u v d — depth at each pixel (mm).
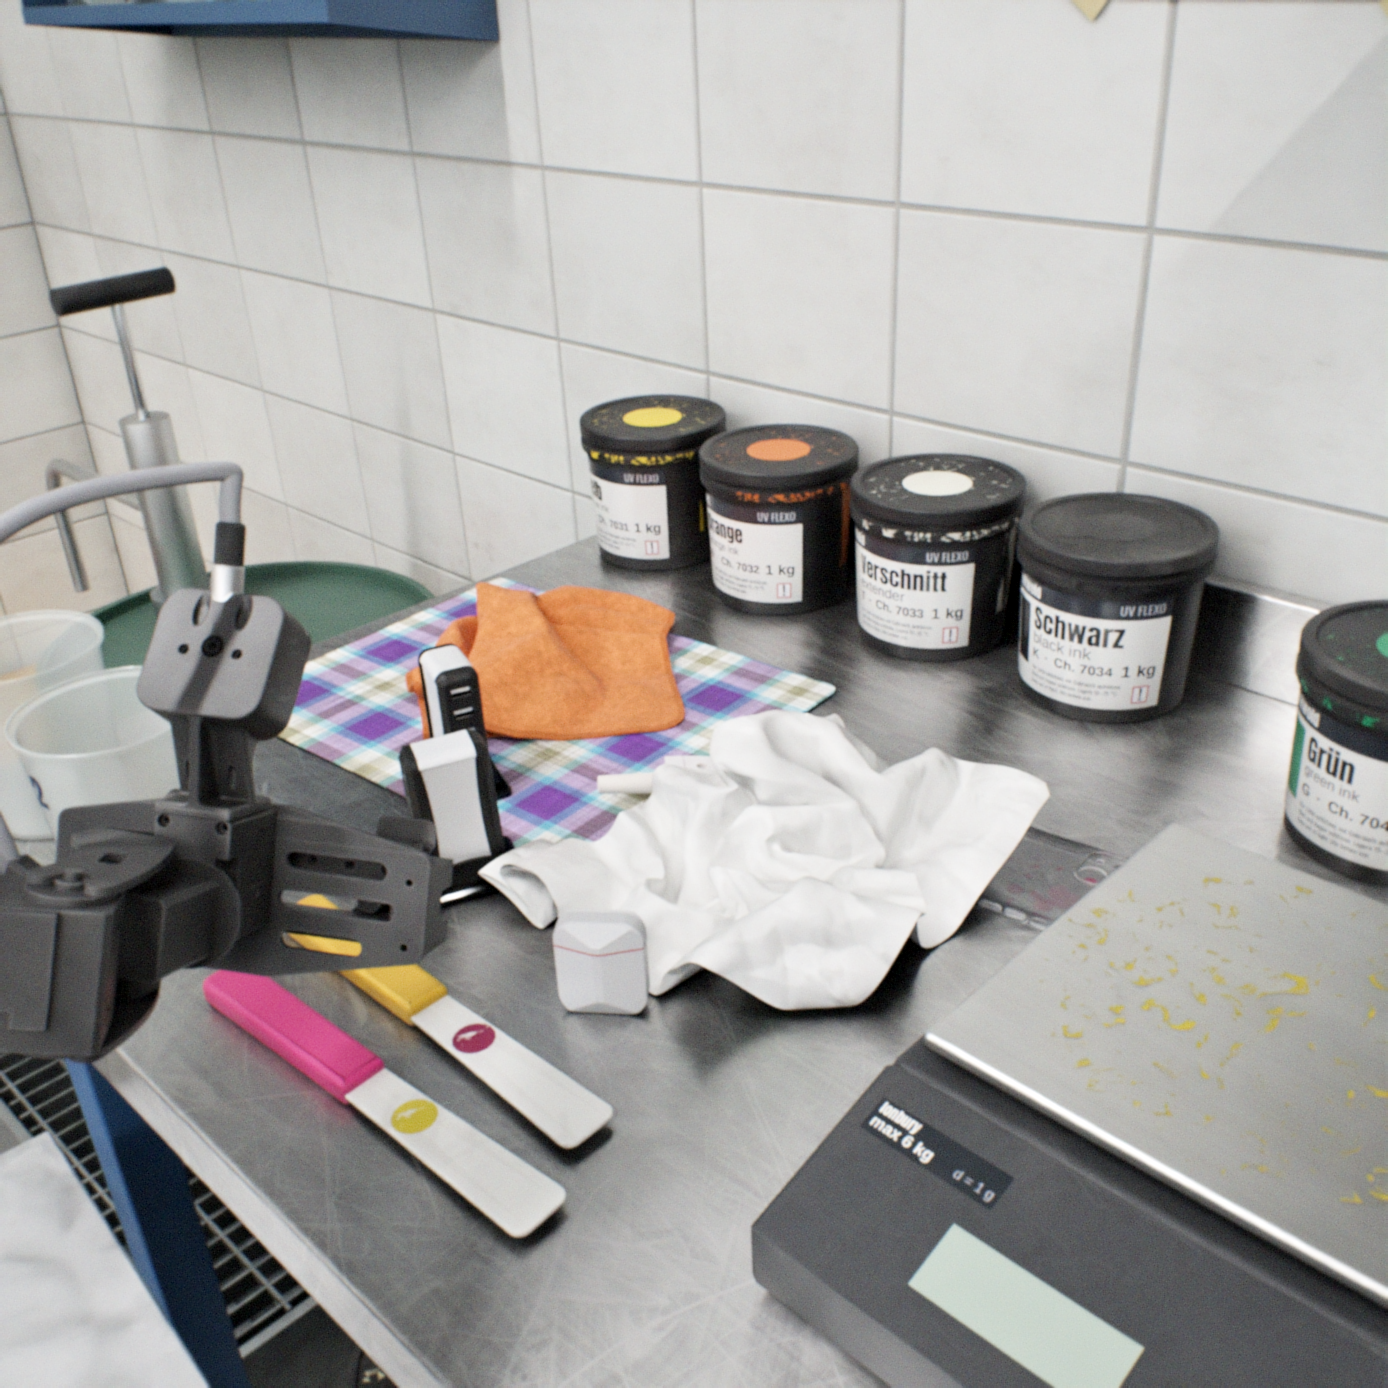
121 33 1711
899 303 1050
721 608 1098
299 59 1471
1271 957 595
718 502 1060
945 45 946
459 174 1357
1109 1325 471
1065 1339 470
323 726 951
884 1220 517
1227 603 931
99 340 2092
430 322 1482
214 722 488
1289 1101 523
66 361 2198
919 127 983
